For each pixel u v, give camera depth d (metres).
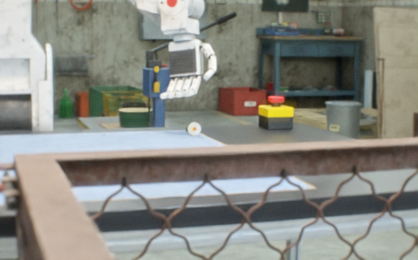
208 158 1.090
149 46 8.450
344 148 1.099
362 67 8.635
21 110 1.918
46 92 1.917
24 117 1.919
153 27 8.207
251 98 8.269
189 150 1.054
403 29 6.351
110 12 8.277
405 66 6.348
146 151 1.043
